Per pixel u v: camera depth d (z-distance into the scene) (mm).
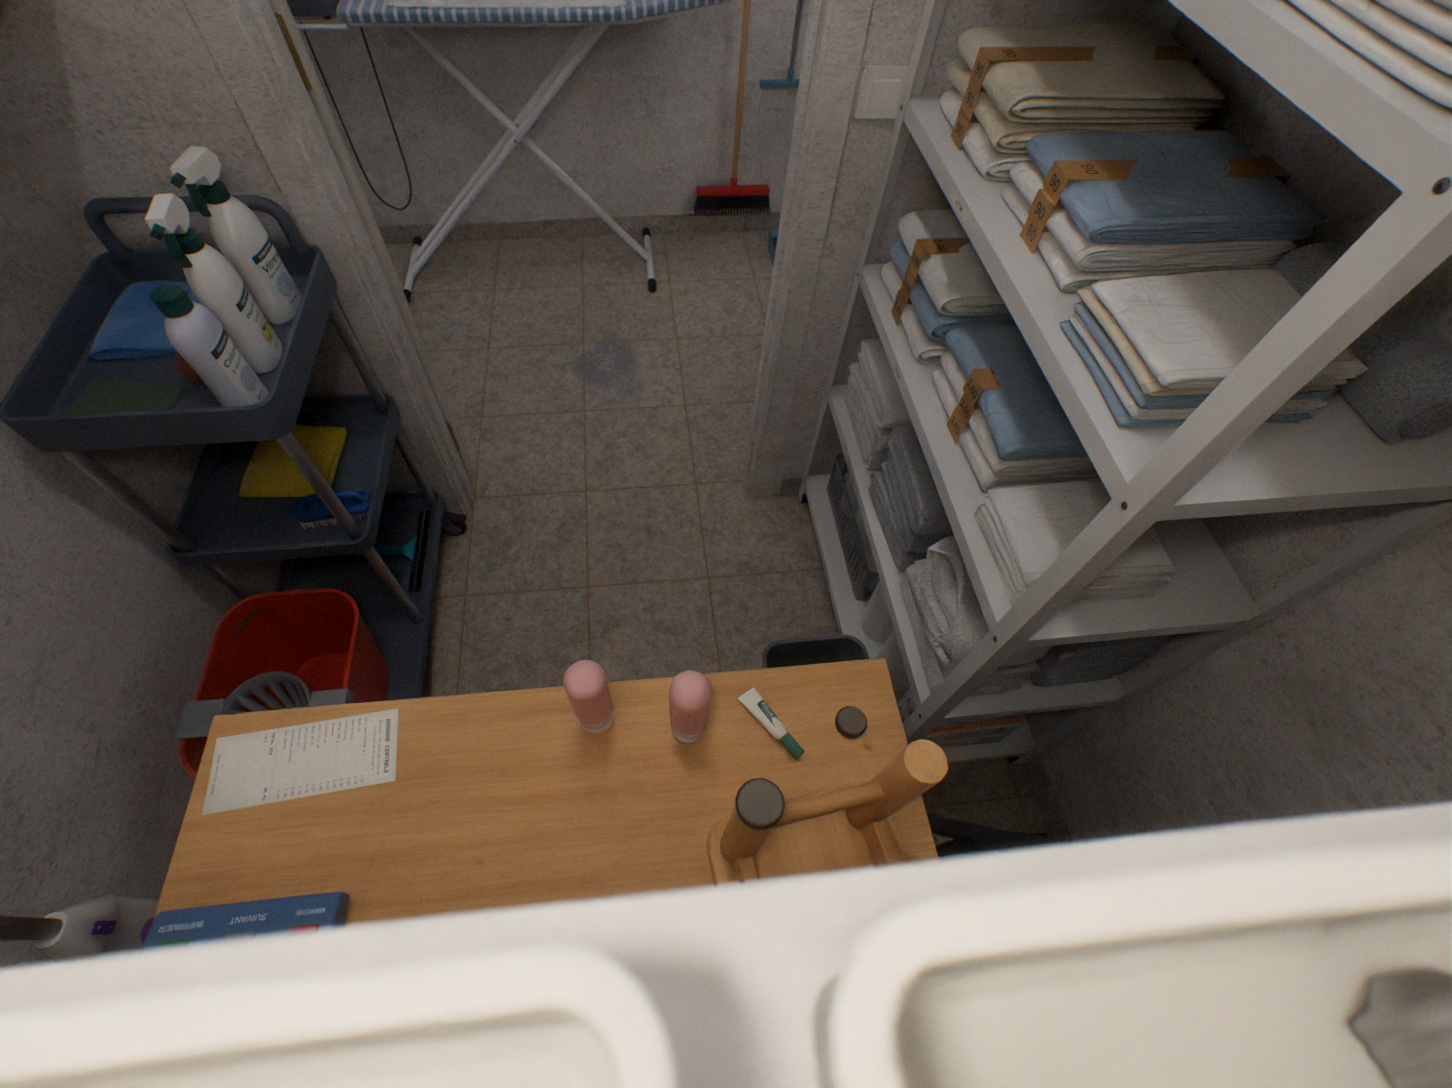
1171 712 1149
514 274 2580
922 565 1210
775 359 1566
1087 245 773
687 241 2730
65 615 1083
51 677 1051
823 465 1943
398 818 673
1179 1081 130
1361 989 139
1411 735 789
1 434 1000
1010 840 993
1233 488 657
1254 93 923
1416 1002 120
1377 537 793
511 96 2272
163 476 1328
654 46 2191
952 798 1569
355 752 707
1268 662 961
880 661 783
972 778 1595
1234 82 951
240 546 1303
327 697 1239
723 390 2271
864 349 1466
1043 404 985
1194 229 757
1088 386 729
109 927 915
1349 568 812
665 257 2667
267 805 675
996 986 137
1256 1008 137
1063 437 957
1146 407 668
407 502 1811
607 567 1882
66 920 874
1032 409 979
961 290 1090
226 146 1063
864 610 1672
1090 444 707
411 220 2602
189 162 934
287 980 88
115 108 1006
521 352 2343
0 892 951
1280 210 763
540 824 675
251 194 1129
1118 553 712
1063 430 962
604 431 2155
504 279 2561
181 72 976
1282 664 940
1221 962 141
